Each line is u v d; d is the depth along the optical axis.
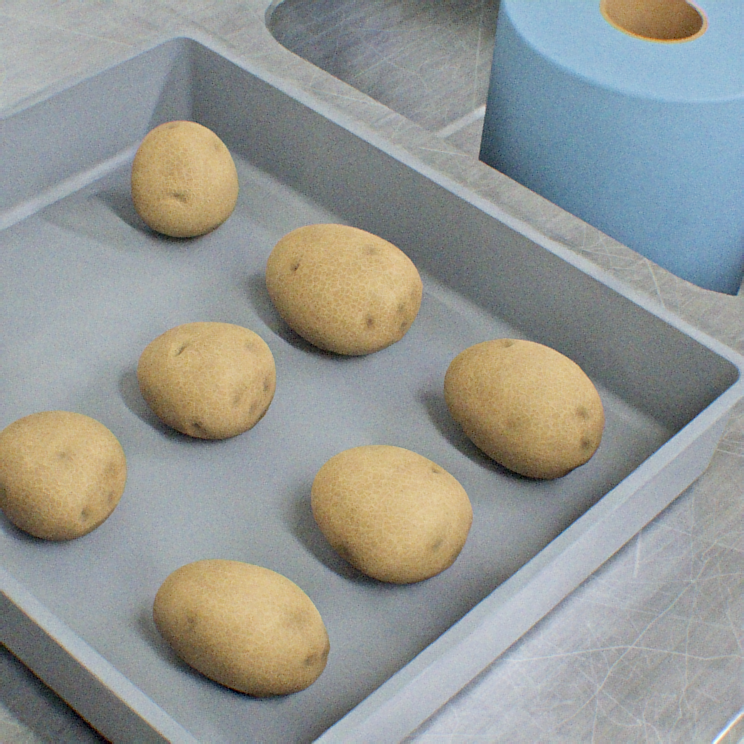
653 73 0.931
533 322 0.783
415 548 0.646
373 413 0.751
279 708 0.629
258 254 0.828
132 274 0.809
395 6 1.107
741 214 0.998
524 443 0.698
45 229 0.830
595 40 0.952
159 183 0.800
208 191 0.801
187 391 0.699
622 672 0.658
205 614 0.602
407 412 0.753
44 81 0.932
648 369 0.746
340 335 0.749
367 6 1.084
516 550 0.698
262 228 0.843
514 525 0.708
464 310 0.807
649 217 0.969
